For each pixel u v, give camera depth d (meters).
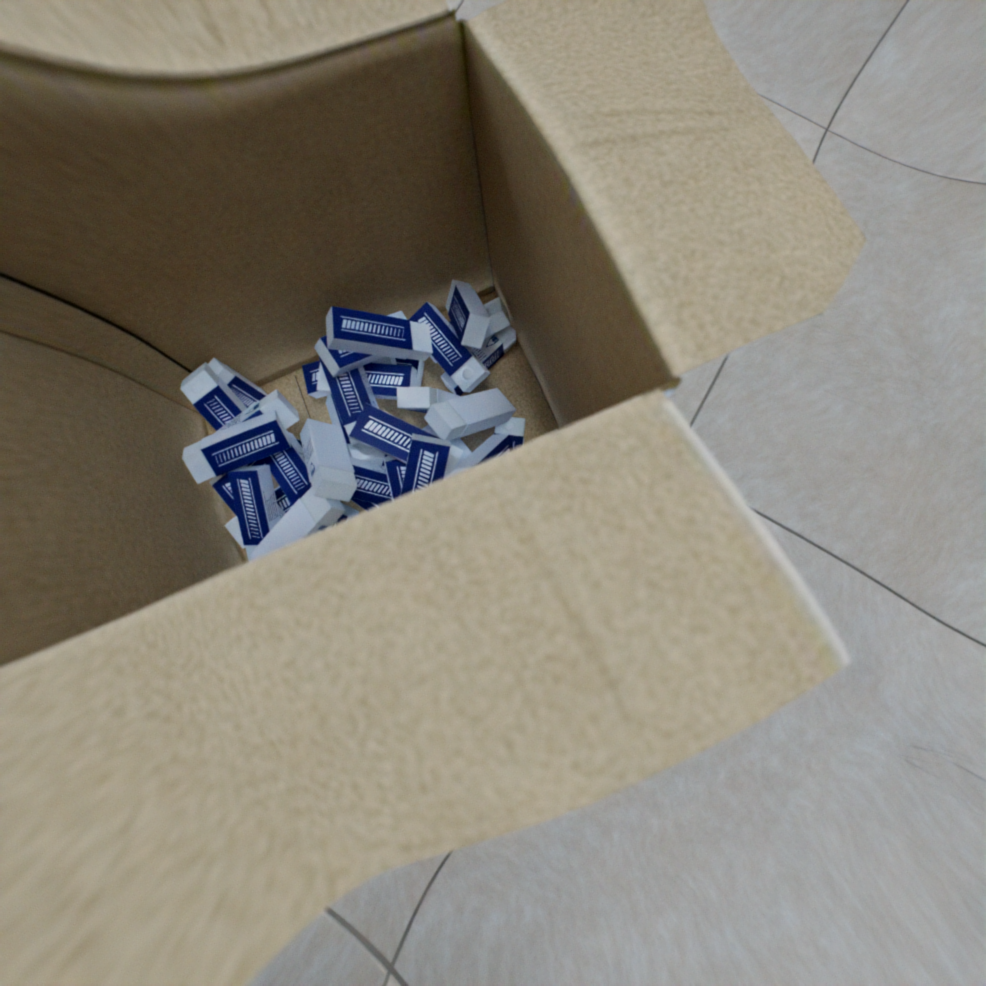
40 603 0.186
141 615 0.128
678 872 0.334
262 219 0.235
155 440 0.299
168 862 0.105
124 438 0.261
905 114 0.463
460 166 0.266
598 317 0.186
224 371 0.326
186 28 0.164
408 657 0.119
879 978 0.332
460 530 0.130
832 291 0.148
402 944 0.324
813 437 0.397
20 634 0.180
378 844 0.102
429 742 0.111
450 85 0.207
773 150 0.158
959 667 0.365
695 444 0.134
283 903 0.099
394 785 0.107
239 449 0.311
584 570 0.123
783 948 0.330
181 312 0.266
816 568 0.379
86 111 0.167
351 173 0.236
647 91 0.163
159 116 0.169
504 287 0.361
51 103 0.166
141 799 0.110
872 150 0.457
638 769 0.105
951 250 0.437
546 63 0.167
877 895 0.337
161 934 0.102
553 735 0.110
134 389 0.288
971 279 0.431
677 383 0.147
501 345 0.377
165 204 0.194
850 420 0.401
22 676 0.124
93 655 0.123
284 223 0.247
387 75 0.186
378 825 0.103
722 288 0.149
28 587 0.186
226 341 0.318
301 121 0.189
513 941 0.324
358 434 0.301
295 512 0.307
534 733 0.110
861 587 0.377
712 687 0.111
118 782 0.111
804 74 0.472
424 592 0.125
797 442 0.396
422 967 0.322
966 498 0.391
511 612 0.121
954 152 0.455
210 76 0.165
